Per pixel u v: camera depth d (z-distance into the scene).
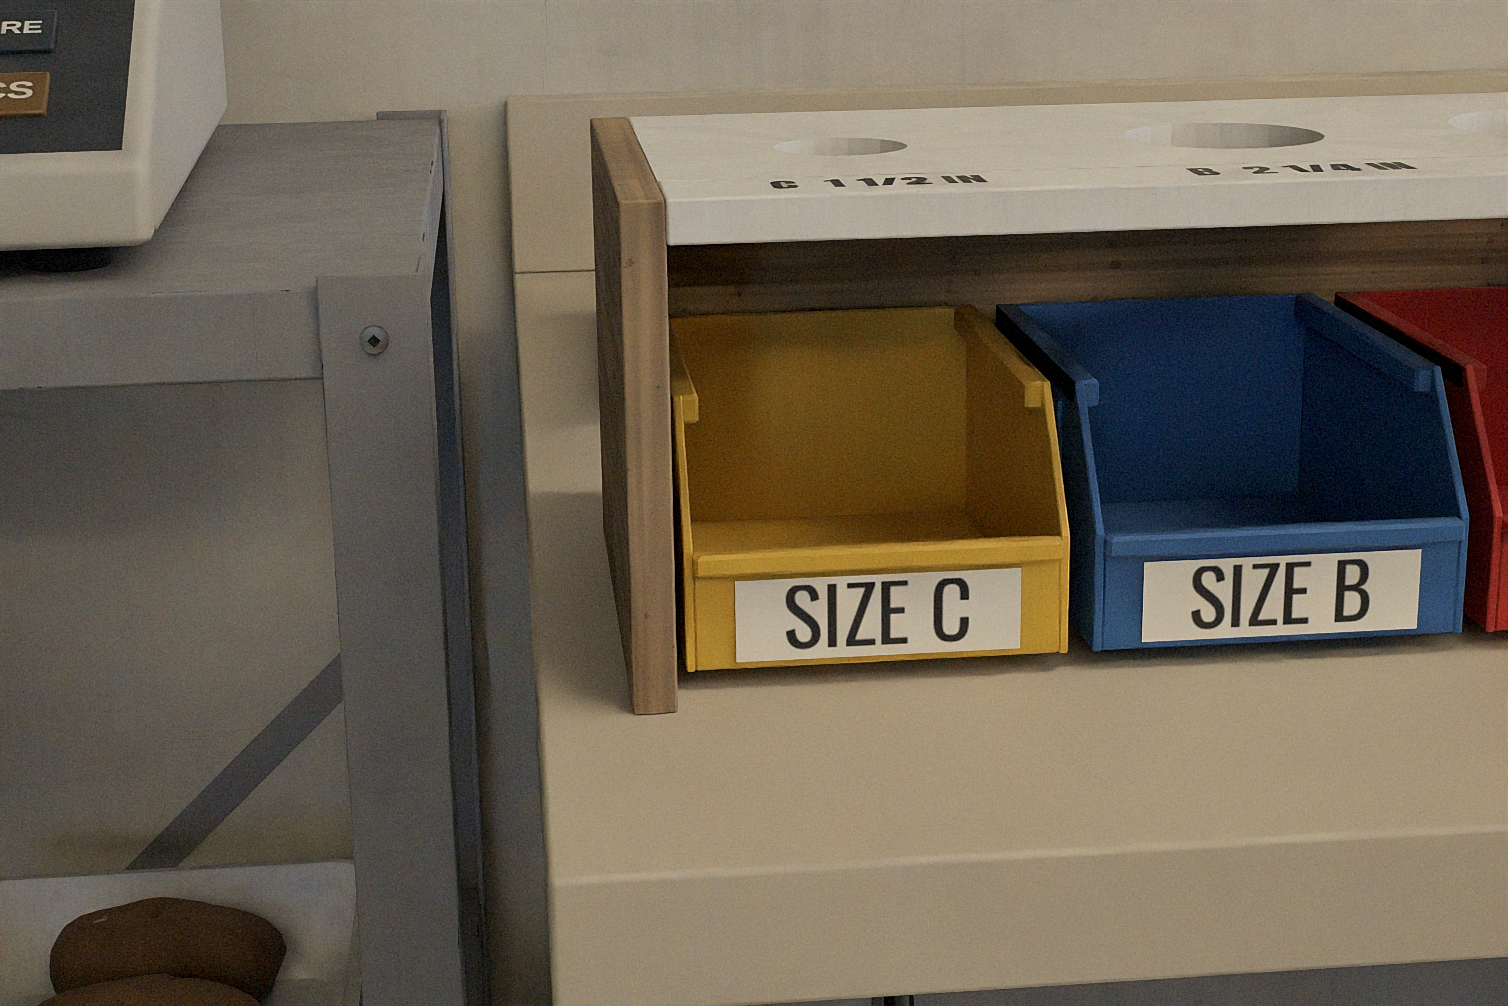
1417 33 1.286
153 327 0.799
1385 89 1.273
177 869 1.242
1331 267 0.792
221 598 1.301
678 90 1.253
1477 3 1.285
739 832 0.565
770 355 0.770
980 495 0.765
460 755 1.334
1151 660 0.674
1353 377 0.745
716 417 0.773
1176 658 0.675
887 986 0.557
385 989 0.869
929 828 0.565
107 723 1.314
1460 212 0.624
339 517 0.820
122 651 1.304
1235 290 0.790
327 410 0.809
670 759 0.609
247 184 1.024
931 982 0.558
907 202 0.608
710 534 0.768
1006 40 1.264
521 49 1.239
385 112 1.235
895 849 0.554
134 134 0.812
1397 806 0.573
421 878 0.859
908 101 1.248
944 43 1.261
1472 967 0.618
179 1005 1.110
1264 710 0.635
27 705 1.306
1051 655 0.679
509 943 1.374
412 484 0.819
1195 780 0.591
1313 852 0.559
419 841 0.855
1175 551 0.654
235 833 1.339
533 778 1.348
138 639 1.303
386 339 0.803
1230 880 0.559
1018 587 0.656
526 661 1.329
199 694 1.315
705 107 1.238
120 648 1.303
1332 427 0.766
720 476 0.779
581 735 0.625
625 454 0.619
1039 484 0.678
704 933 0.549
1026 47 1.266
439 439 1.284
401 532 0.823
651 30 1.243
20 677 1.302
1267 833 0.560
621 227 0.603
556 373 1.029
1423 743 0.611
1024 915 0.556
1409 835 0.561
